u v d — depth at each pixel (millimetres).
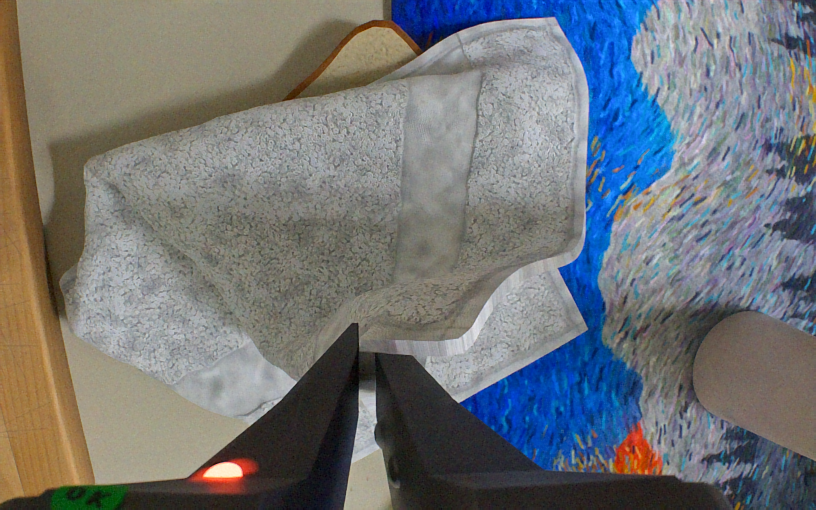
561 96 214
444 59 219
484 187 219
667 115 249
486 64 211
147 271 222
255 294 223
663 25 242
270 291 222
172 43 225
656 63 245
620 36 241
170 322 226
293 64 233
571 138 217
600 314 259
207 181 199
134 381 246
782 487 293
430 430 81
